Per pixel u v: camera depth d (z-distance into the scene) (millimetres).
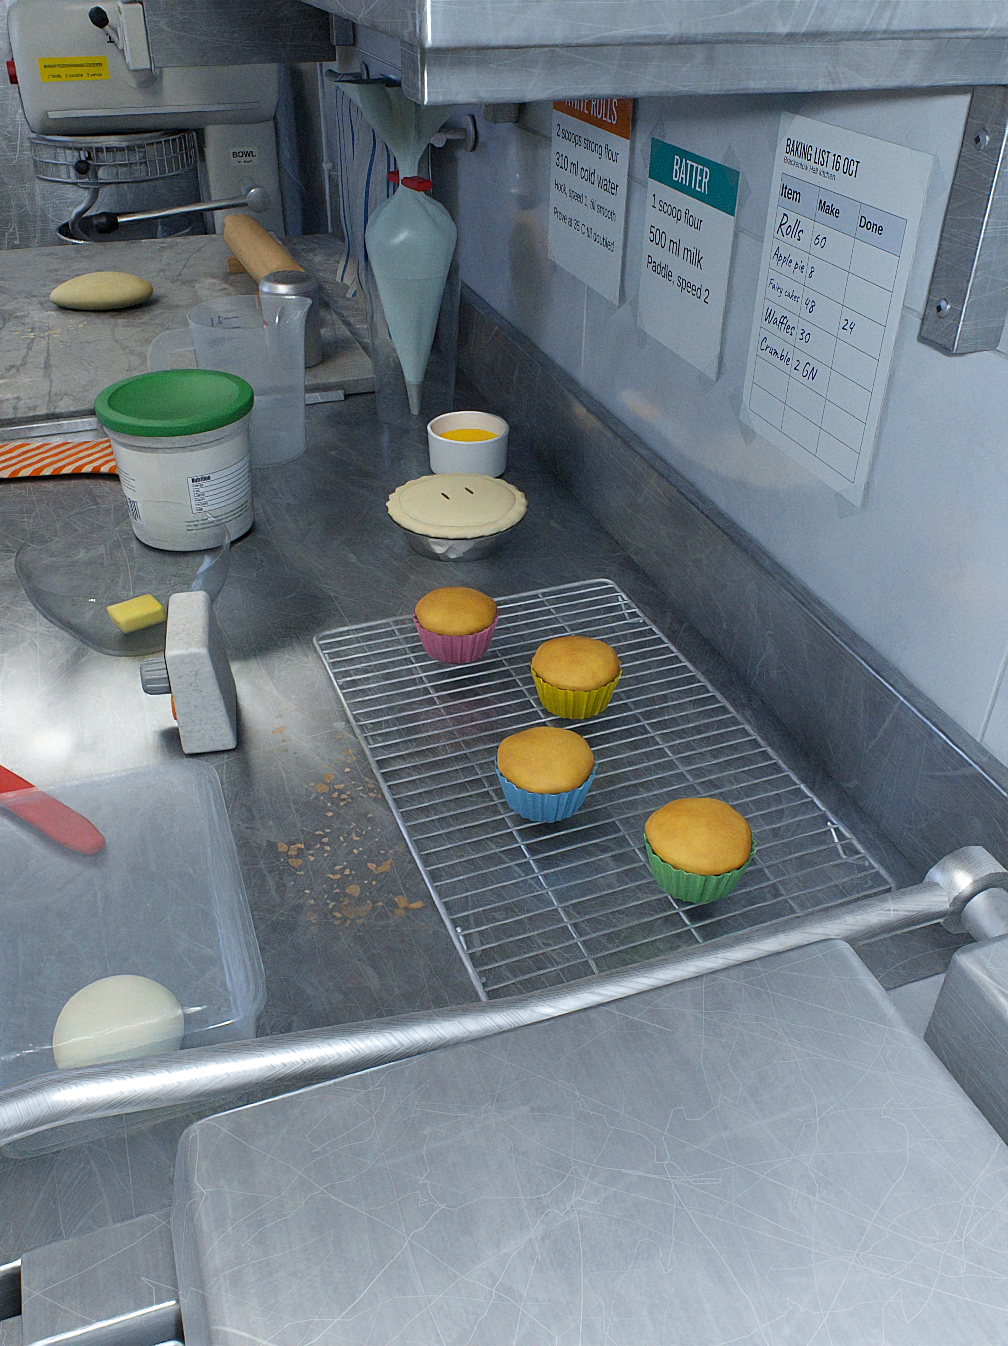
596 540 1066
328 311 1559
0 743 805
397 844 725
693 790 772
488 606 856
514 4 324
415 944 657
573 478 1137
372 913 676
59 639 916
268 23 1758
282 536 1065
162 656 898
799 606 784
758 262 790
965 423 627
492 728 826
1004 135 521
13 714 833
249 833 732
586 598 944
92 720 828
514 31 328
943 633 677
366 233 1173
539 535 1073
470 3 320
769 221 761
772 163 753
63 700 848
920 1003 491
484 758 797
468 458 1146
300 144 2234
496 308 1322
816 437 755
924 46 483
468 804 757
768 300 779
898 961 650
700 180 834
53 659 892
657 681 847
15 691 857
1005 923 428
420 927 667
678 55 451
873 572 731
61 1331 375
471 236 1359
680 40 346
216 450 989
